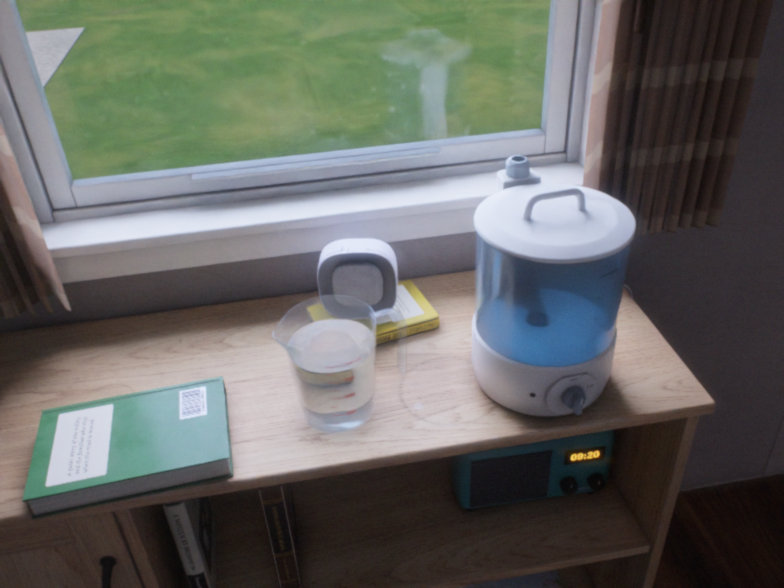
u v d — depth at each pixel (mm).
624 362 1031
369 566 1141
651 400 965
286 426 954
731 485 1737
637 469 1161
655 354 1042
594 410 954
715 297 1398
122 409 945
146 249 1118
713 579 1536
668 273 1344
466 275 1234
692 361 1487
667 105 1043
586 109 1176
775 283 1405
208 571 1076
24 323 1167
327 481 1286
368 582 1118
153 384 1035
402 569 1134
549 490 1197
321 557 1158
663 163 1095
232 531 1207
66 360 1089
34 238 1027
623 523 1187
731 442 1659
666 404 958
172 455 874
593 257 800
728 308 1421
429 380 1017
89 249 1080
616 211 872
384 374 1032
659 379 998
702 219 1167
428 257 1231
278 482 894
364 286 1071
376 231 1171
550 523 1193
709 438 1637
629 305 1143
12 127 1047
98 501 860
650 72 1016
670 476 1051
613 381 999
